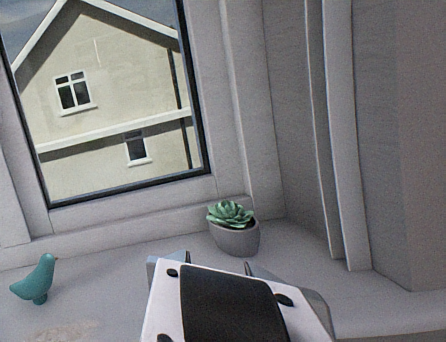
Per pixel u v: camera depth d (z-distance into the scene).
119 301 0.471
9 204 0.593
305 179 0.492
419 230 0.372
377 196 0.390
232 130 0.549
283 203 0.556
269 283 0.135
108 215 0.606
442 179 0.356
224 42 0.511
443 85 0.333
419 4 0.317
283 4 0.442
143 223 0.585
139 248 0.582
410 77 0.333
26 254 0.618
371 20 0.341
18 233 0.608
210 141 0.557
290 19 0.437
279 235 0.523
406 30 0.323
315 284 0.423
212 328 0.102
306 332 0.107
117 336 0.416
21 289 0.497
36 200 0.608
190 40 0.526
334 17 0.358
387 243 0.399
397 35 0.324
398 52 0.328
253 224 0.503
